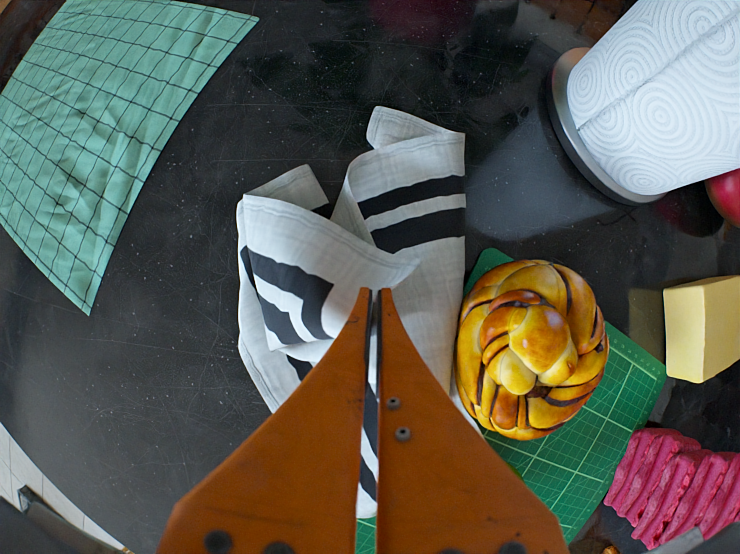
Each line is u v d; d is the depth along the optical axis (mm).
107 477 207
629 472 206
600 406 219
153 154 217
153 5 222
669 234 230
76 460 206
